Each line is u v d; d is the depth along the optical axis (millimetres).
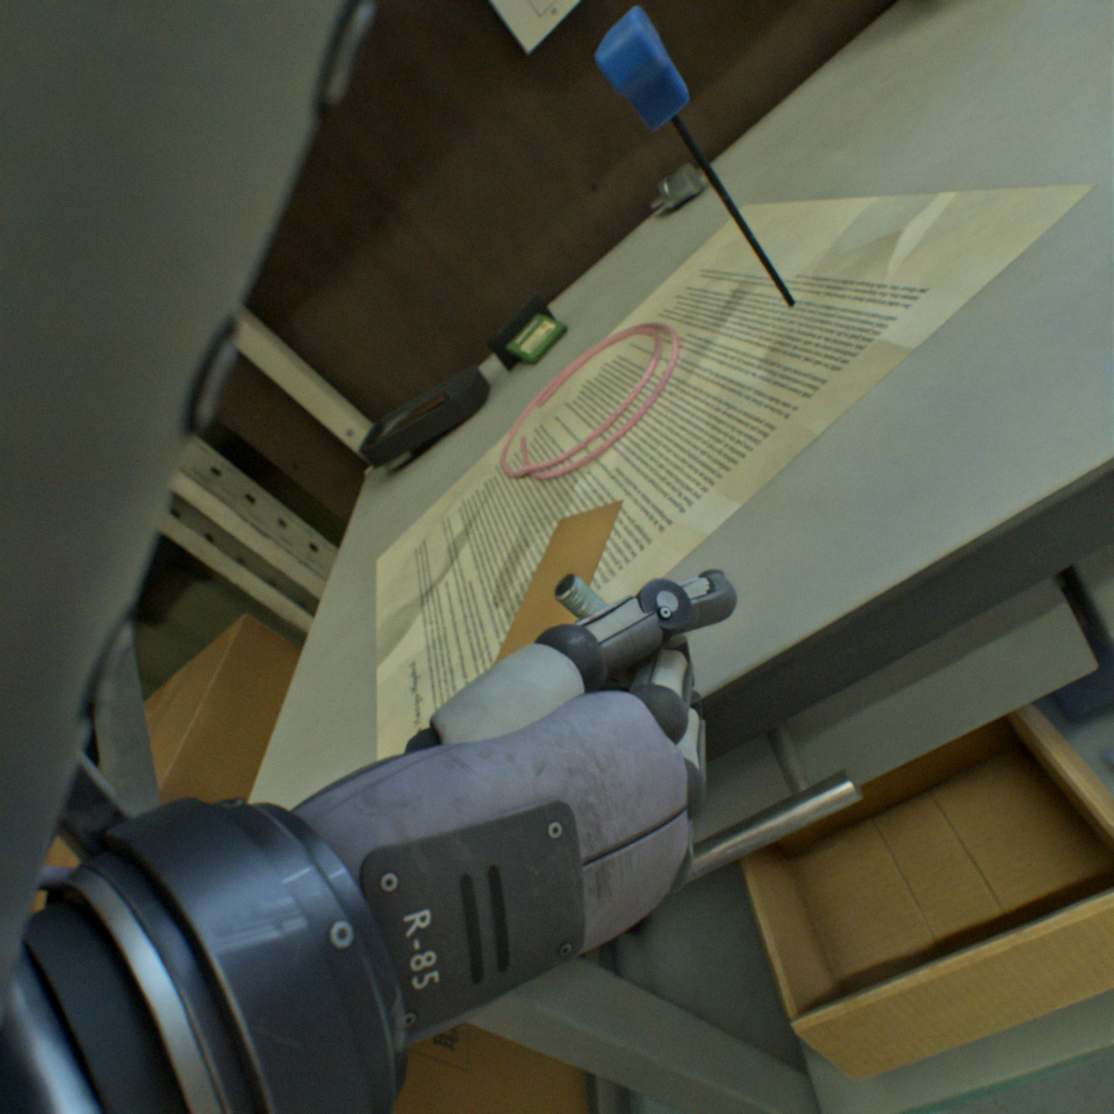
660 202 656
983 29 442
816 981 645
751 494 291
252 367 784
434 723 137
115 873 90
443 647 393
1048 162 300
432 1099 687
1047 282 253
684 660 180
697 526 303
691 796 147
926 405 254
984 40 430
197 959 82
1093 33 345
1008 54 394
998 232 292
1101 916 482
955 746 714
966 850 689
